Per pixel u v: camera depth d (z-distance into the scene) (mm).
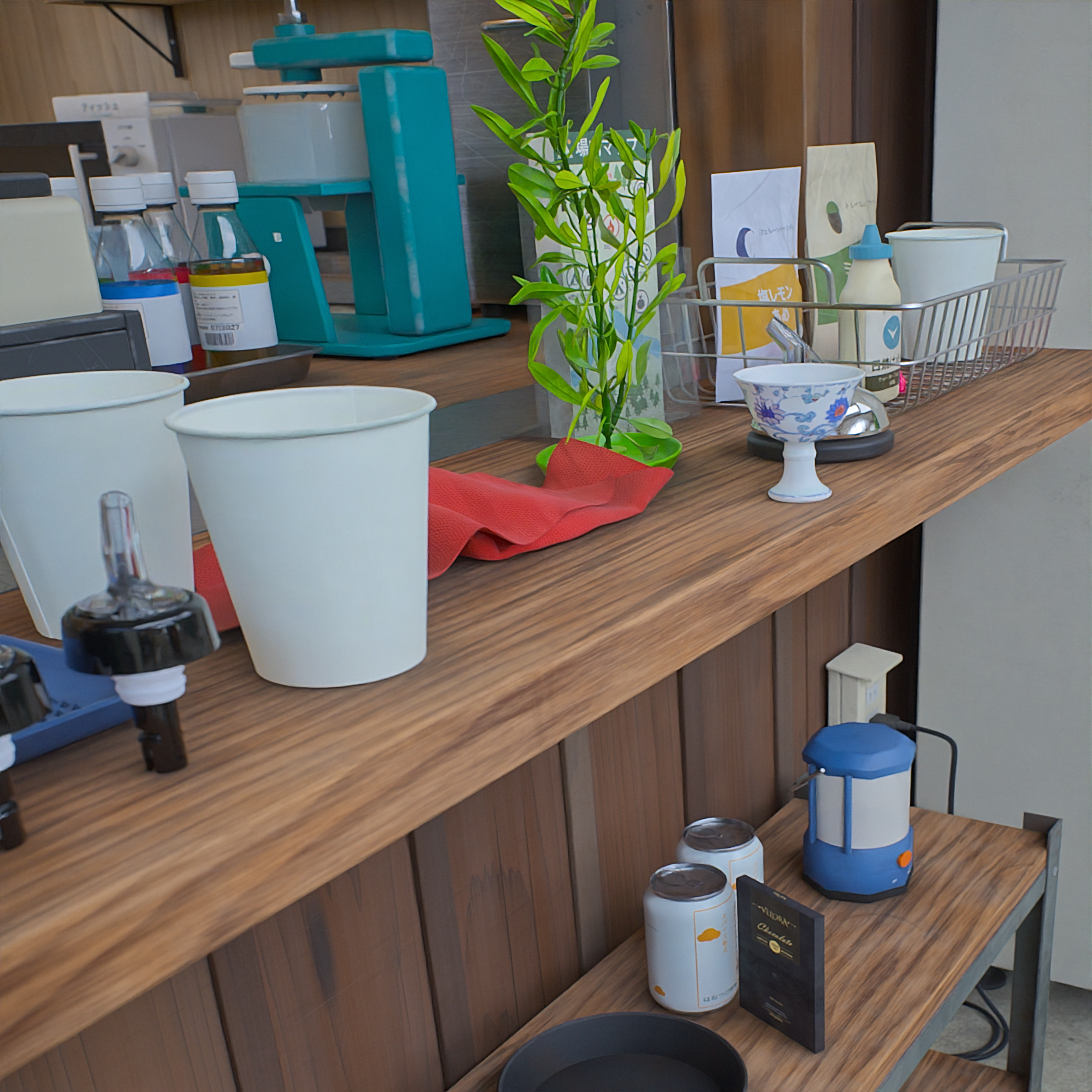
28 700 386
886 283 953
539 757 1075
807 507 742
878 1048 1029
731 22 1203
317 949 903
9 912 374
